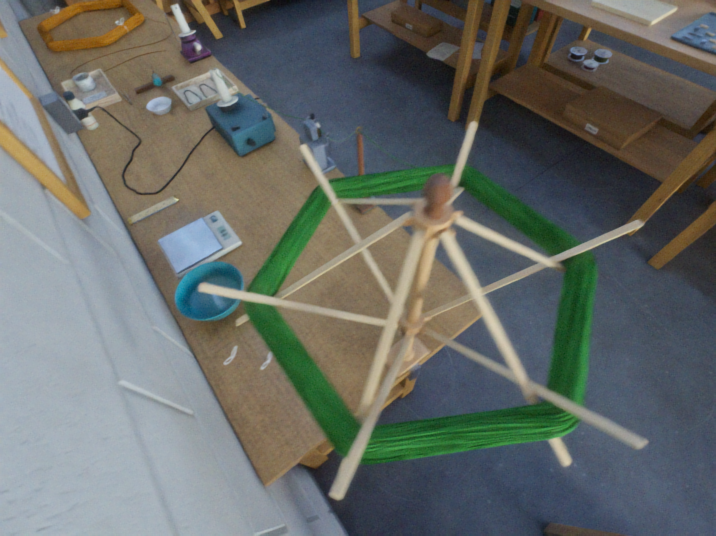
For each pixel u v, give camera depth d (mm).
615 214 2042
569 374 416
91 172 1086
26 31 1760
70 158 946
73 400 311
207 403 686
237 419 743
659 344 1632
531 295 1795
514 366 412
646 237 1948
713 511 1298
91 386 351
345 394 759
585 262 496
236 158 1181
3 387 248
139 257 954
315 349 816
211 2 3589
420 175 605
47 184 595
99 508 260
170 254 944
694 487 1339
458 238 2005
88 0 1885
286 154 1179
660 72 2381
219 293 454
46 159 657
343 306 871
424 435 390
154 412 445
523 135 2442
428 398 1554
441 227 379
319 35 3324
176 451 433
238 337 841
